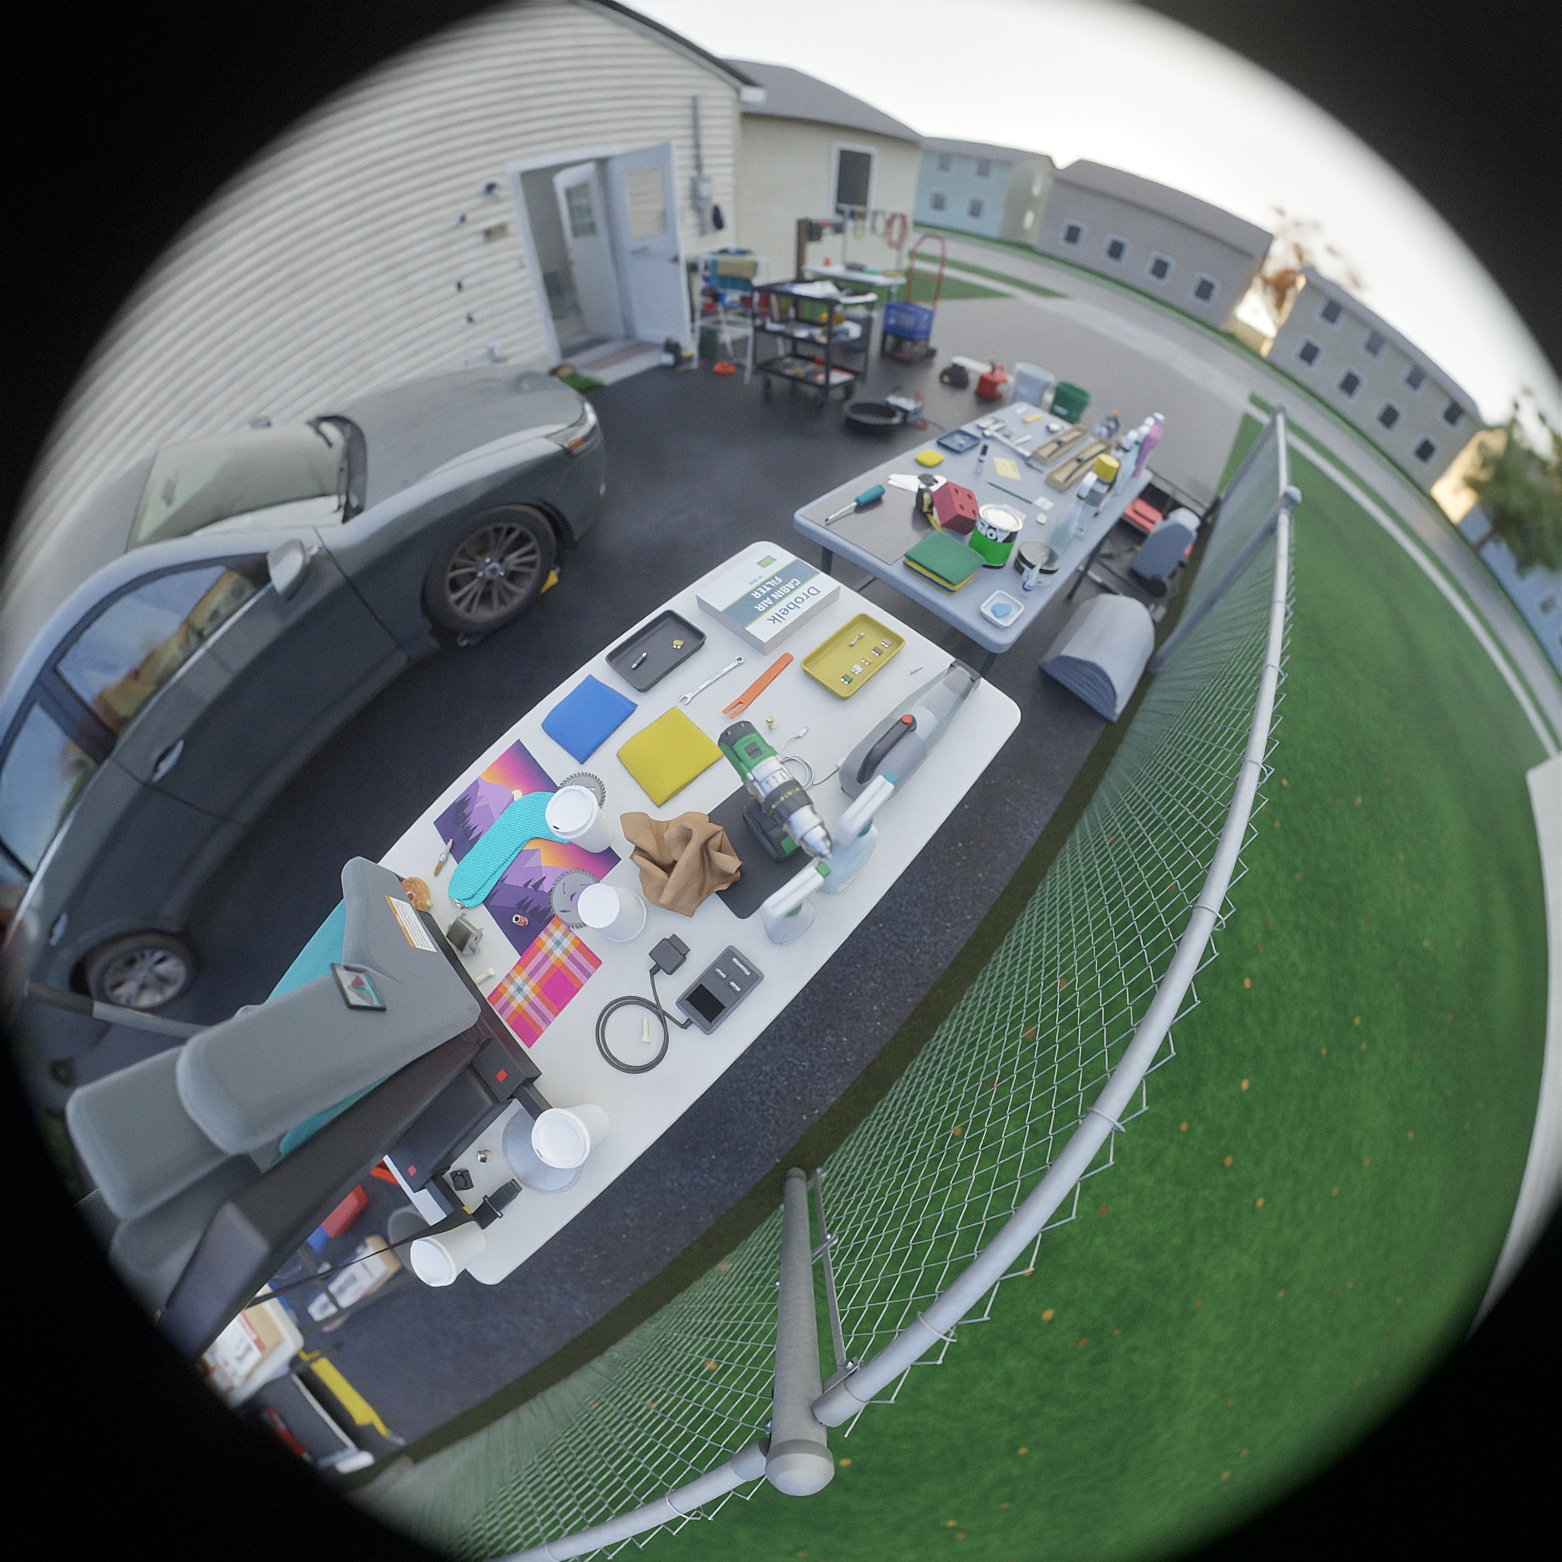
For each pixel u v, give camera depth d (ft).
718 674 3.094
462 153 3.531
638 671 3.093
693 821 2.405
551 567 6.244
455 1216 1.408
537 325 9.289
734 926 2.488
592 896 2.107
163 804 2.560
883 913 4.951
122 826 2.040
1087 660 5.743
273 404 5.060
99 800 1.696
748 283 8.139
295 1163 0.570
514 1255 1.634
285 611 3.180
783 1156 3.938
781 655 3.197
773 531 7.263
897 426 9.117
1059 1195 1.241
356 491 3.652
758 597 3.228
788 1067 4.297
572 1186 1.856
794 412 9.214
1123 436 10.416
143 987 2.741
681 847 2.417
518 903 2.450
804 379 8.781
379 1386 1.766
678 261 8.545
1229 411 14.781
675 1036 2.242
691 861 2.319
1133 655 5.911
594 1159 1.940
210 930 4.017
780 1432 0.797
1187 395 14.327
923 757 2.659
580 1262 3.258
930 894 5.048
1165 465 9.966
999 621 3.348
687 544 7.088
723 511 7.470
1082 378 12.500
